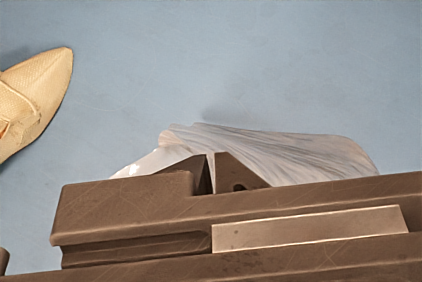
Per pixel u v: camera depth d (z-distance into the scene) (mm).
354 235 126
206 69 661
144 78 664
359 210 131
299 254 121
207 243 139
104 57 675
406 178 133
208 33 674
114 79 666
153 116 650
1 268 137
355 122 631
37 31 691
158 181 143
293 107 641
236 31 672
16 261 616
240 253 123
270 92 648
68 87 668
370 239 122
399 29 658
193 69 663
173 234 140
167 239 141
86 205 140
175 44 673
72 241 136
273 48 663
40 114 624
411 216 133
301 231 129
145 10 688
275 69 655
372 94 639
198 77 659
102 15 690
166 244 141
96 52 677
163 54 670
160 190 141
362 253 119
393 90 638
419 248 118
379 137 625
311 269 118
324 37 662
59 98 652
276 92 648
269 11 676
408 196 129
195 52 668
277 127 636
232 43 668
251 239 129
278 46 663
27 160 647
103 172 636
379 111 633
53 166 642
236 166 183
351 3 671
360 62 650
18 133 598
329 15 669
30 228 625
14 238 623
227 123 642
